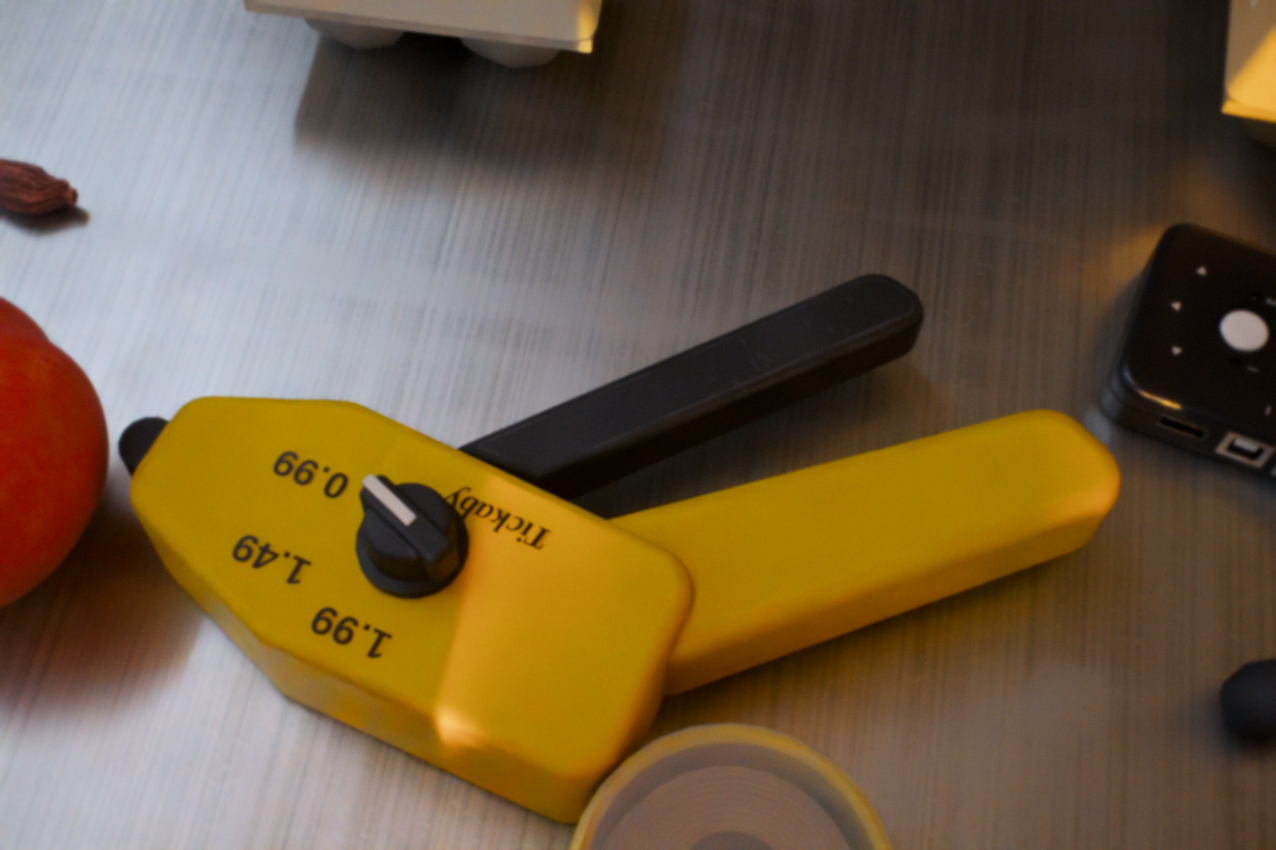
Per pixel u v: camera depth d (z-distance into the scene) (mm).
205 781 398
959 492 395
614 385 415
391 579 371
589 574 377
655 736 405
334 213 477
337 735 404
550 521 383
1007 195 484
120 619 417
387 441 393
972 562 394
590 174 485
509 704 362
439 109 496
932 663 415
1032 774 402
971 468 398
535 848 391
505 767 370
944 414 449
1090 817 397
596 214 479
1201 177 488
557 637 370
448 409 447
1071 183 486
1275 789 401
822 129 494
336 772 400
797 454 442
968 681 413
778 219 479
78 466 382
